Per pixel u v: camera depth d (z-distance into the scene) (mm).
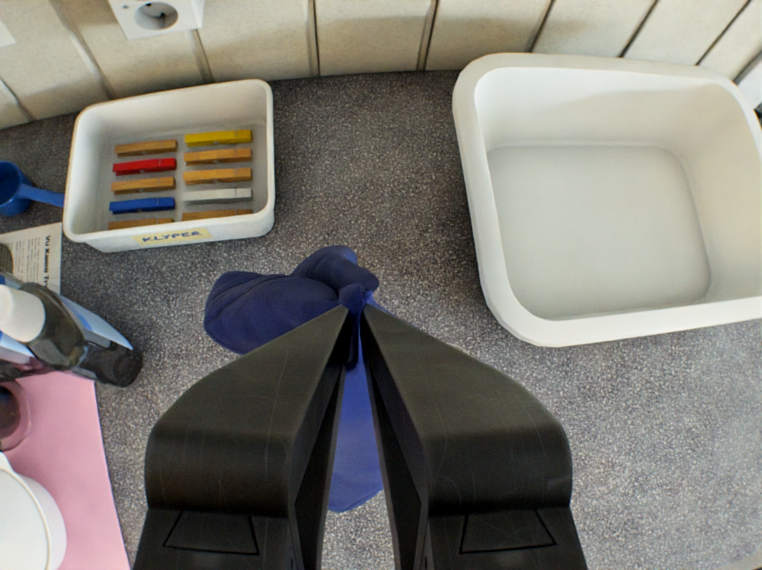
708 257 595
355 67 616
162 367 535
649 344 570
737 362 572
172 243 555
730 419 555
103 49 505
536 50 607
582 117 577
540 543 67
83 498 492
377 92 621
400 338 114
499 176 600
